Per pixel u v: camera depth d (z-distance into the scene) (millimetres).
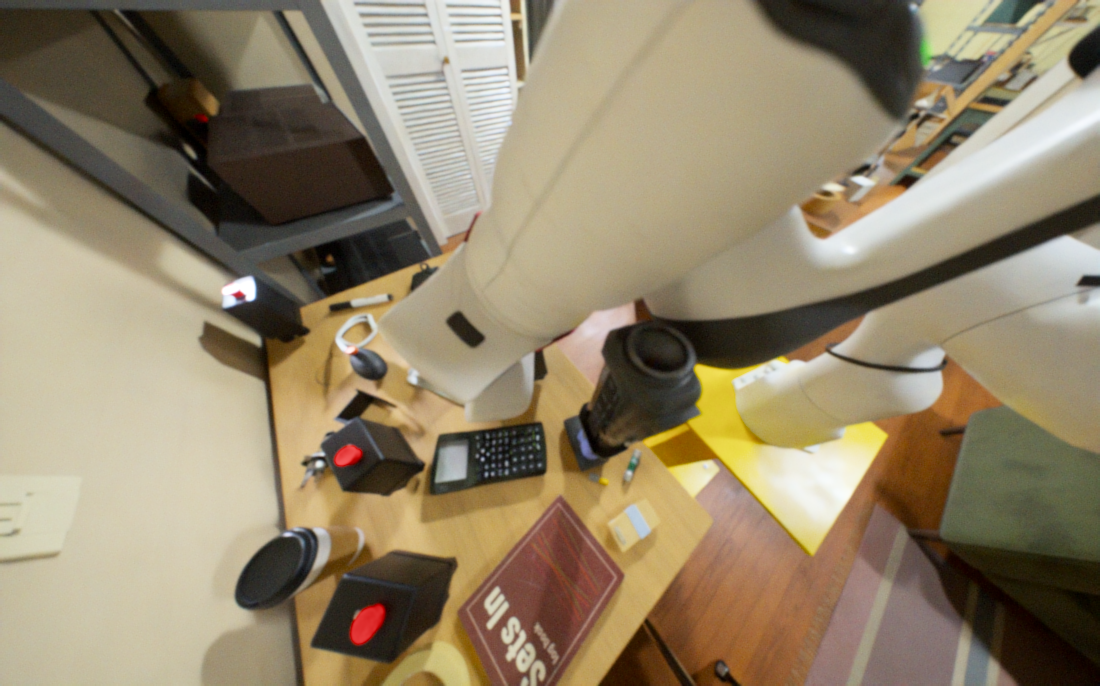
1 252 262
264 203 550
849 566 944
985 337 223
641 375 110
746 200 51
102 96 525
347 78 470
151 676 201
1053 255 205
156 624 217
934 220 95
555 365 499
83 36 583
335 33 430
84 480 226
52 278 287
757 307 119
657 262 69
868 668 796
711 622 848
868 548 973
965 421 1293
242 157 493
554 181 60
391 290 606
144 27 823
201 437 328
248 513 326
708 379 547
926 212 97
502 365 134
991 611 881
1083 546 646
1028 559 714
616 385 132
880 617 864
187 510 276
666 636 826
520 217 75
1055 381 193
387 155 579
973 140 1632
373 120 527
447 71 1412
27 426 216
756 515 1029
